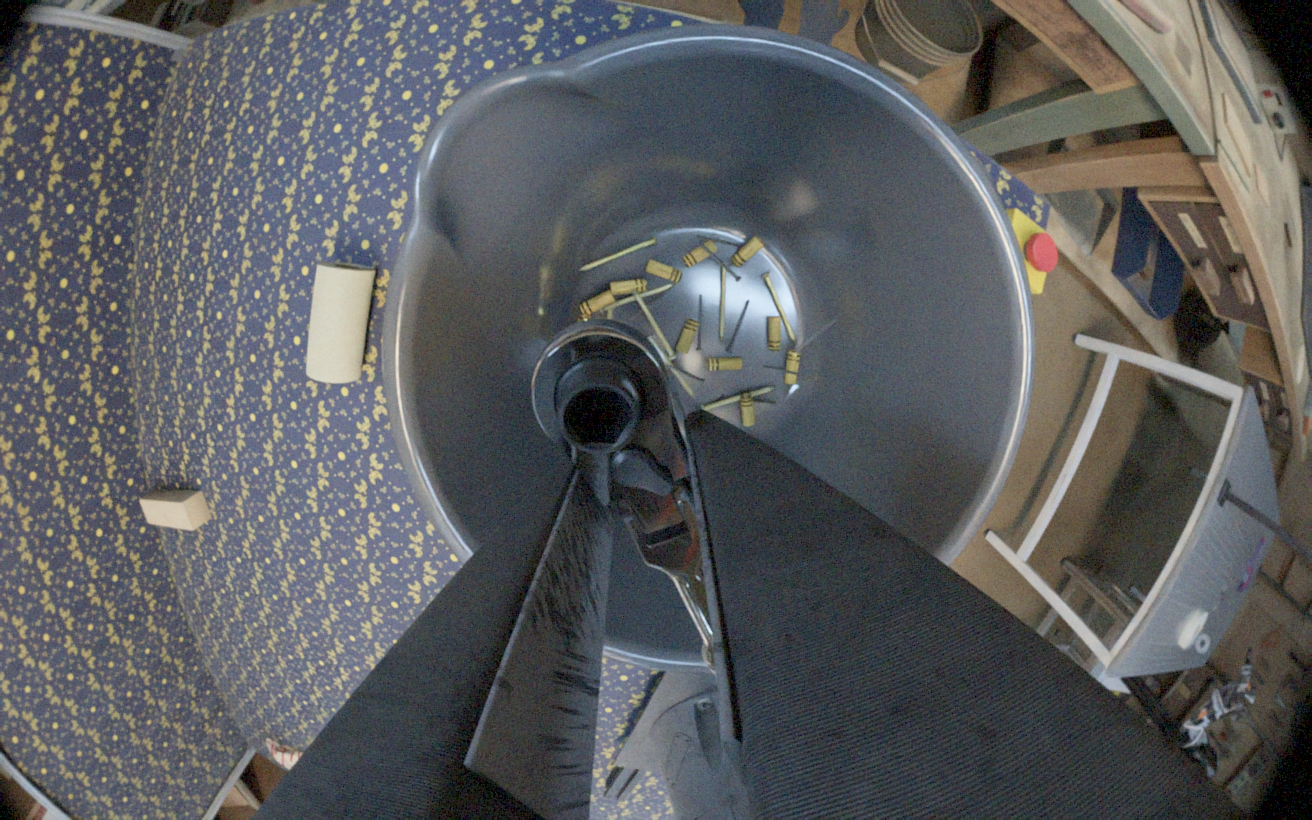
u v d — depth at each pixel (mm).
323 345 381
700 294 408
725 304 412
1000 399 200
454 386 243
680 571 101
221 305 432
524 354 329
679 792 433
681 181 317
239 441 494
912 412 280
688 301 413
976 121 593
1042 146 742
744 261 388
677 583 104
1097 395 891
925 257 228
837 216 281
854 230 278
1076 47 227
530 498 86
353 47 331
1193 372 526
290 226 401
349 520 518
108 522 438
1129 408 1079
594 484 91
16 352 194
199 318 438
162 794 418
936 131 151
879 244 264
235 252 410
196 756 608
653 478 88
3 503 175
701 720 500
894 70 678
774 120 207
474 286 238
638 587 290
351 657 612
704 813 382
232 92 335
